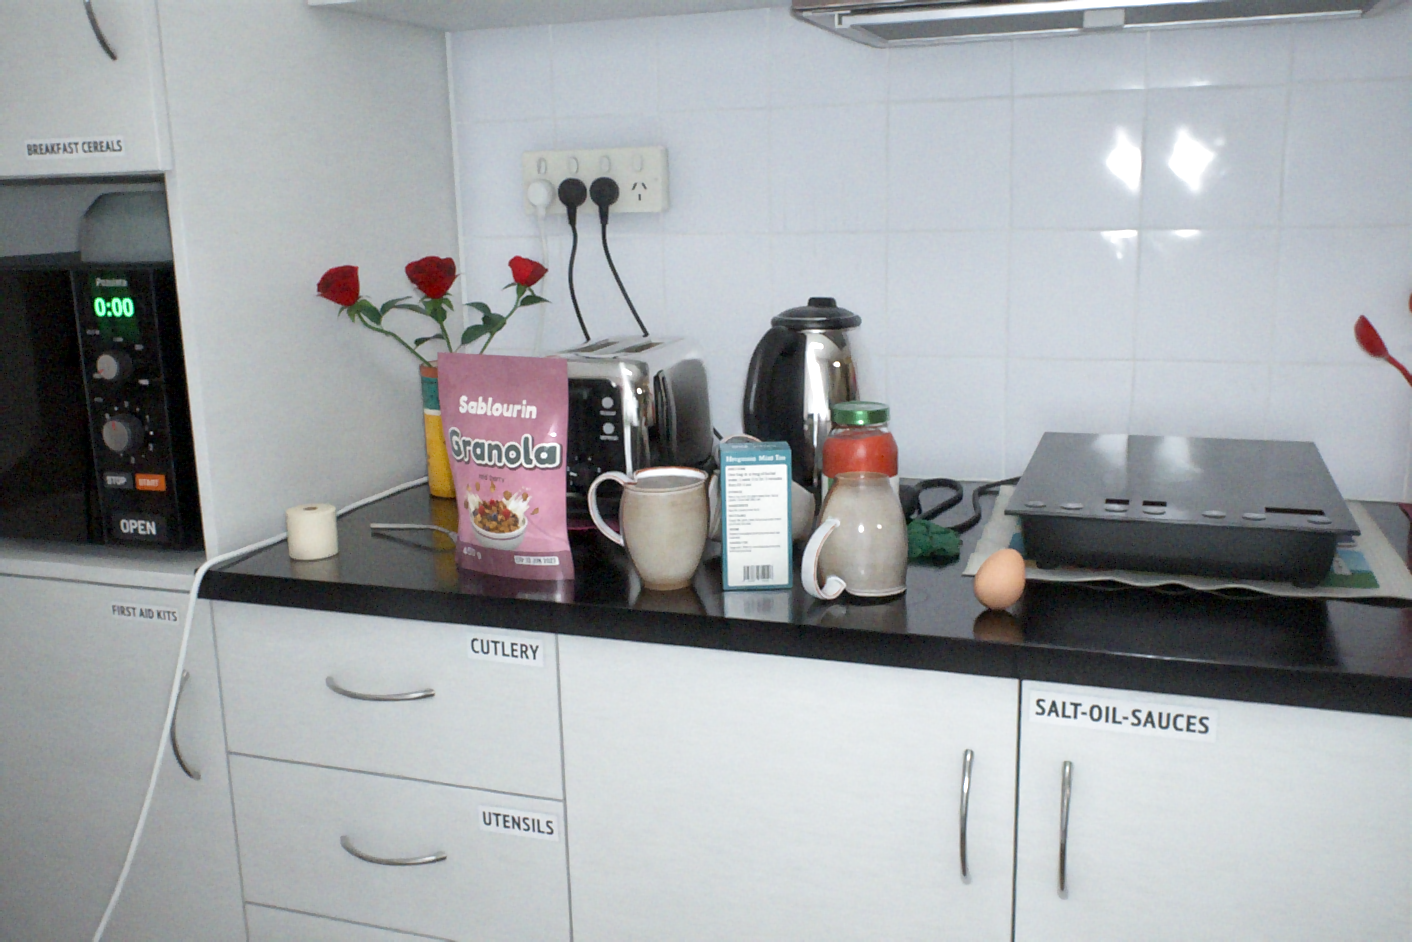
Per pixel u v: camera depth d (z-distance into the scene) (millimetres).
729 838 1222
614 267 1701
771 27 1619
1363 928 1043
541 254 1788
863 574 1180
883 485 1191
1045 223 1558
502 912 1330
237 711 1393
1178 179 1499
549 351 1815
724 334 1723
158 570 1400
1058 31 1424
